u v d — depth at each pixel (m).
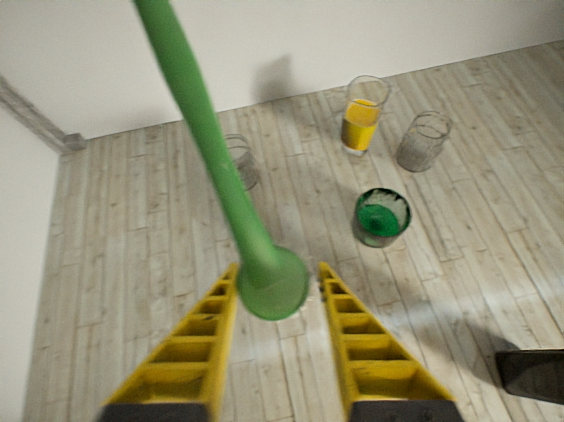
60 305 0.523
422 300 0.483
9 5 0.433
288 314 0.164
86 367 0.478
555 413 0.409
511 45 0.687
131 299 0.519
